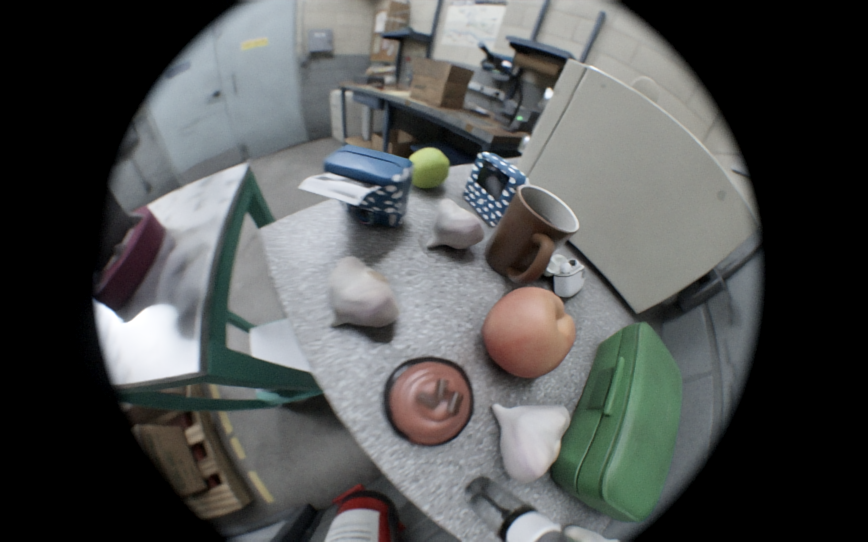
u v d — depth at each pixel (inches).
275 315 37.43
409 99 38.34
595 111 6.33
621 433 3.28
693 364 5.25
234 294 37.03
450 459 4.69
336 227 8.97
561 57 22.84
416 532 9.01
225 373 5.02
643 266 8.03
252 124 58.94
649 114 4.22
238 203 8.82
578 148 8.24
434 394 3.88
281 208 55.57
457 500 3.88
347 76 70.82
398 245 9.05
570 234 6.22
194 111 32.42
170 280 4.65
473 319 7.65
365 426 4.88
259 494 16.00
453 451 4.85
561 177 9.97
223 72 30.09
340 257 8.07
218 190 8.10
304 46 44.92
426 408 3.67
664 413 3.39
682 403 4.44
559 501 3.74
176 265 5.07
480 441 5.13
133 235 3.26
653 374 4.30
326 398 31.21
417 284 8.07
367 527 6.68
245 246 44.94
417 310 7.42
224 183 8.54
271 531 9.73
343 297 5.24
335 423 29.01
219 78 30.84
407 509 13.04
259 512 13.34
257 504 14.37
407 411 3.73
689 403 3.98
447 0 28.53
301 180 65.73
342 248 8.35
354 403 5.21
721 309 4.65
